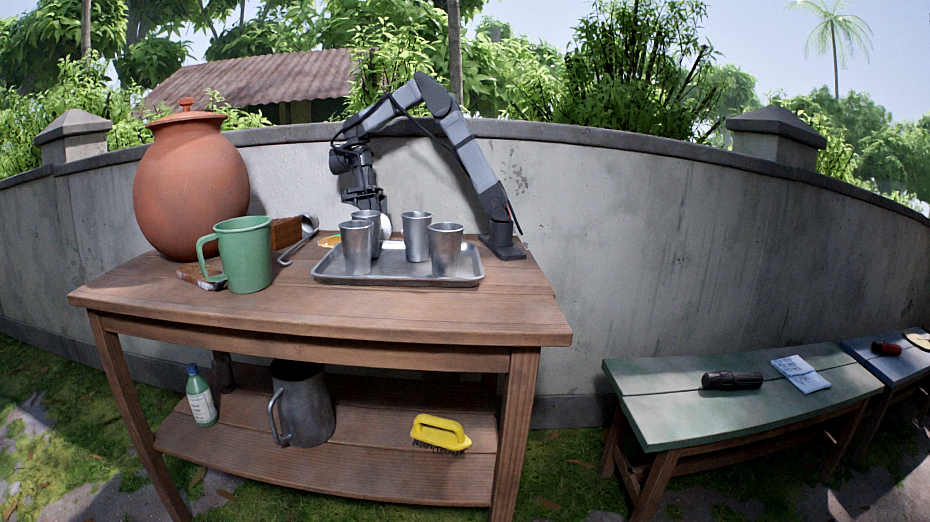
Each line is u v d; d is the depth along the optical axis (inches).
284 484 30.13
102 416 46.56
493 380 45.67
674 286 48.07
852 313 48.48
